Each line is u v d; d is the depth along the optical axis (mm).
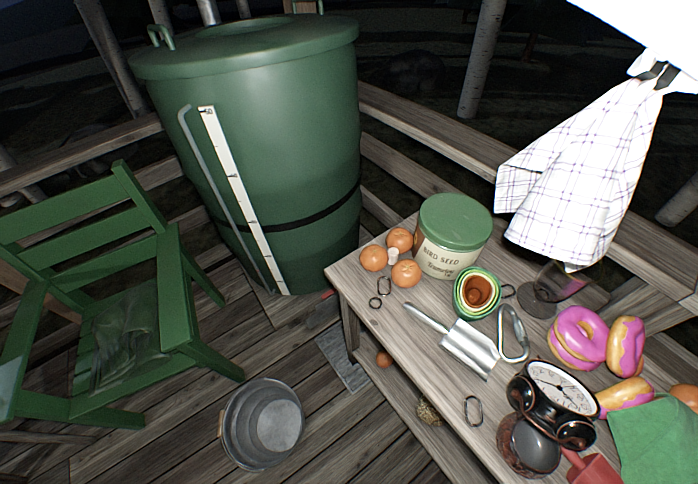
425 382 434
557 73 4055
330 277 593
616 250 420
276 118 519
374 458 937
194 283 1513
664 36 113
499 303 524
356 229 1021
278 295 1075
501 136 2539
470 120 2786
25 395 602
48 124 3724
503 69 4126
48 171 729
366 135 1038
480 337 455
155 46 518
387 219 1184
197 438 981
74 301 929
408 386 904
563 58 4797
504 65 4297
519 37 6188
